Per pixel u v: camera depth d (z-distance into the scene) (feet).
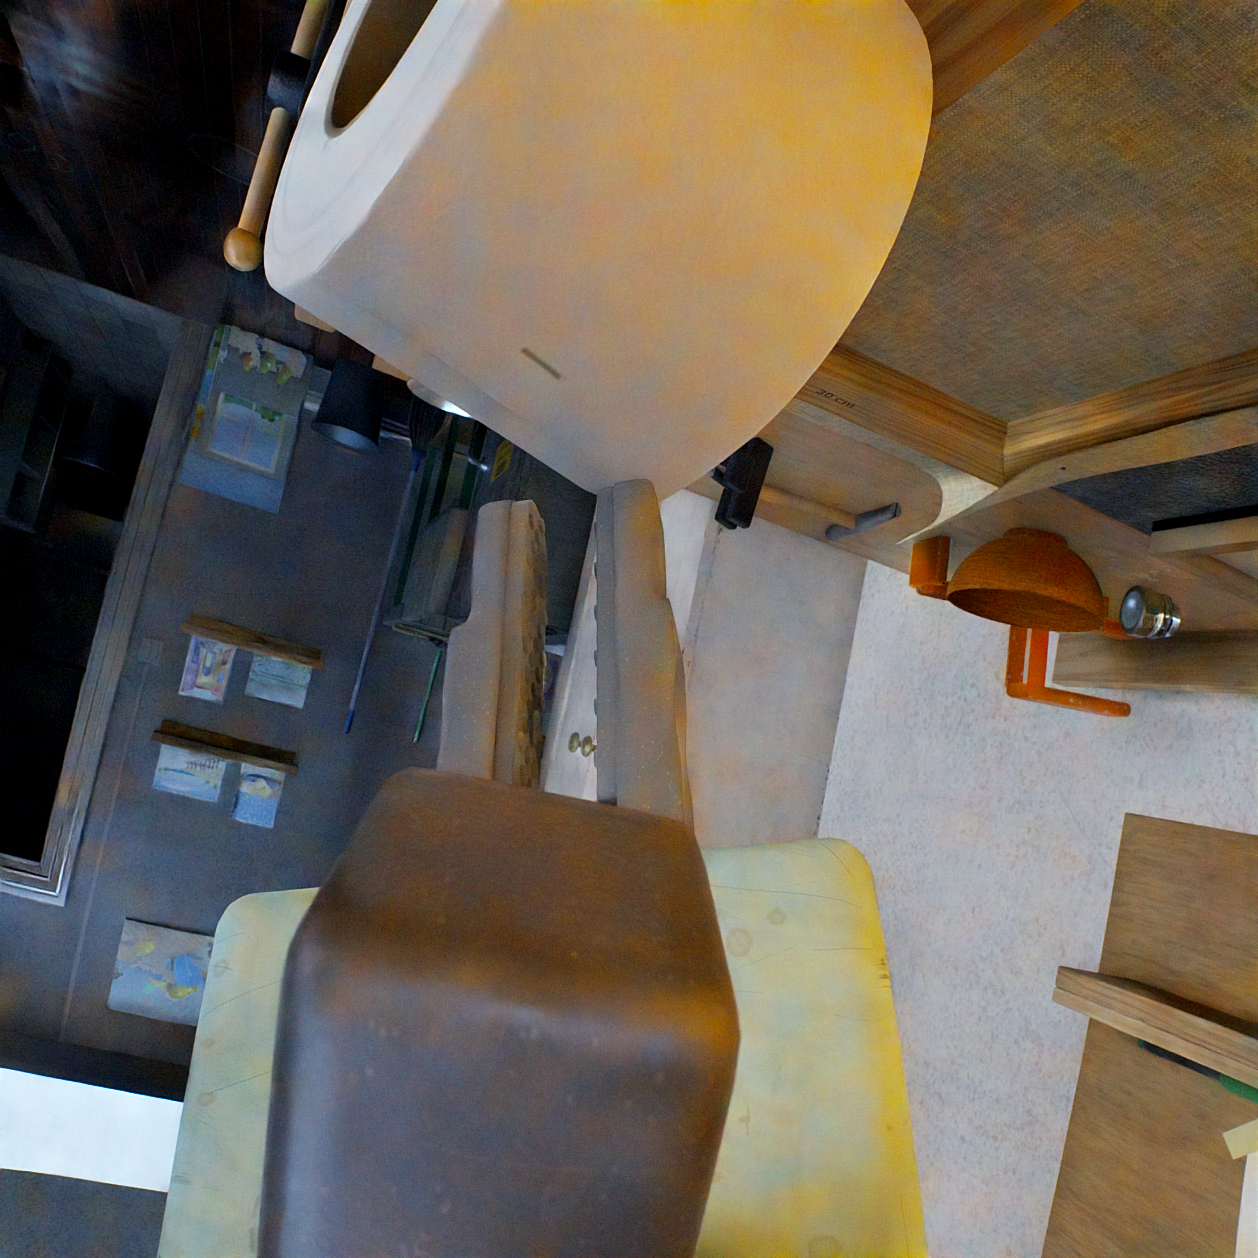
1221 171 1.009
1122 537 2.241
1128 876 2.933
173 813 12.307
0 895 11.549
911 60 0.710
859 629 4.785
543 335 0.675
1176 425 1.445
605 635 0.500
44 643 19.630
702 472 0.794
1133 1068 2.734
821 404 1.806
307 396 13.003
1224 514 1.896
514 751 0.475
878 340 1.636
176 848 12.305
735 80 0.603
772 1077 0.322
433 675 13.269
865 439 2.088
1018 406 1.732
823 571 4.761
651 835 0.202
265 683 12.706
